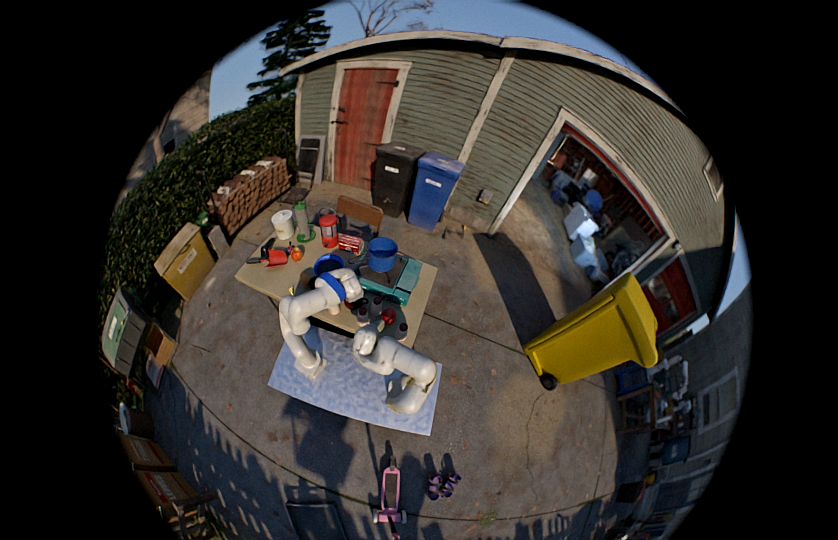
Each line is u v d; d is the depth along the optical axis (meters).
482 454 1.441
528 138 1.503
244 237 1.771
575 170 5.397
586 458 1.585
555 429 1.699
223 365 1.148
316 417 1.268
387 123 1.747
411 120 1.691
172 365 0.856
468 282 2.296
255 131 1.256
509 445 1.525
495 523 1.110
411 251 2.292
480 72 0.953
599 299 1.188
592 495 1.315
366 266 0.996
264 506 0.735
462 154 1.941
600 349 1.261
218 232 1.349
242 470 0.822
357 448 1.248
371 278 1.008
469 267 2.425
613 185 4.936
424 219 2.391
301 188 2.224
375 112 1.628
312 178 2.368
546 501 1.266
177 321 1.047
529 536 1.028
